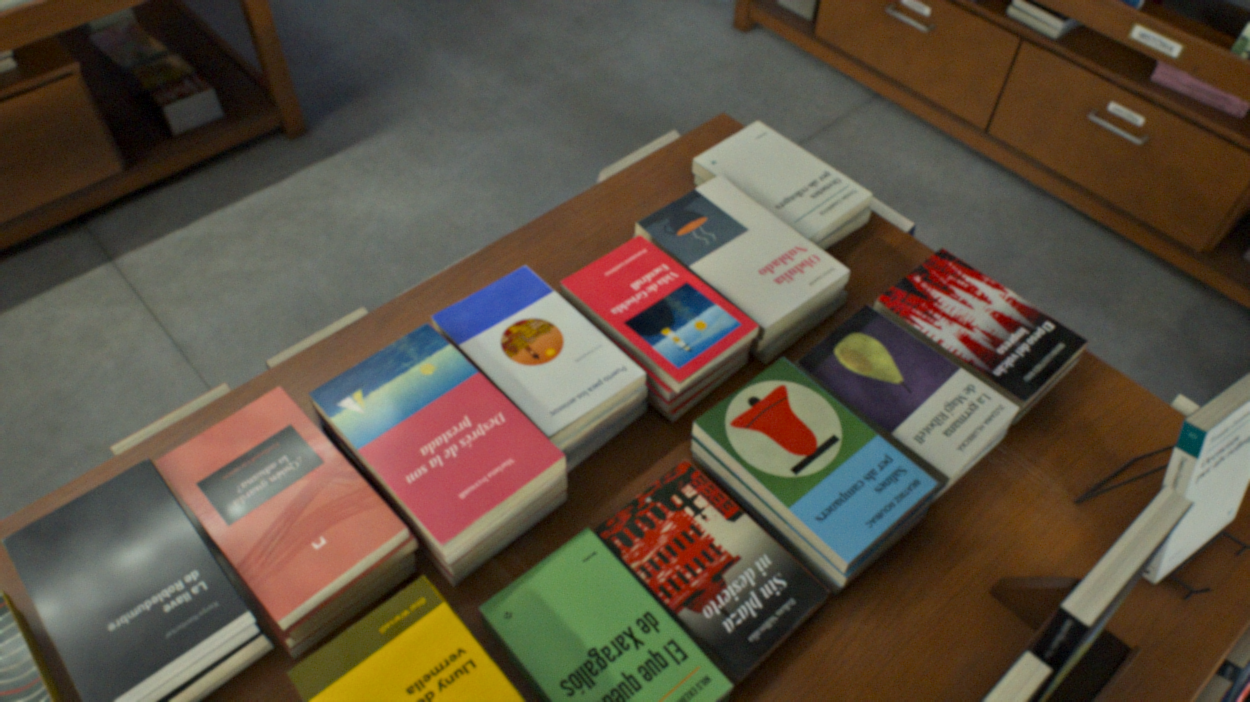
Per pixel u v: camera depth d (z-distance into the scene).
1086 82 2.347
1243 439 0.886
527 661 0.864
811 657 0.905
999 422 1.023
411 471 0.915
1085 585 0.689
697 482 0.998
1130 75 2.294
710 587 0.923
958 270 1.184
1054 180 2.564
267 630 0.910
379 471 0.913
